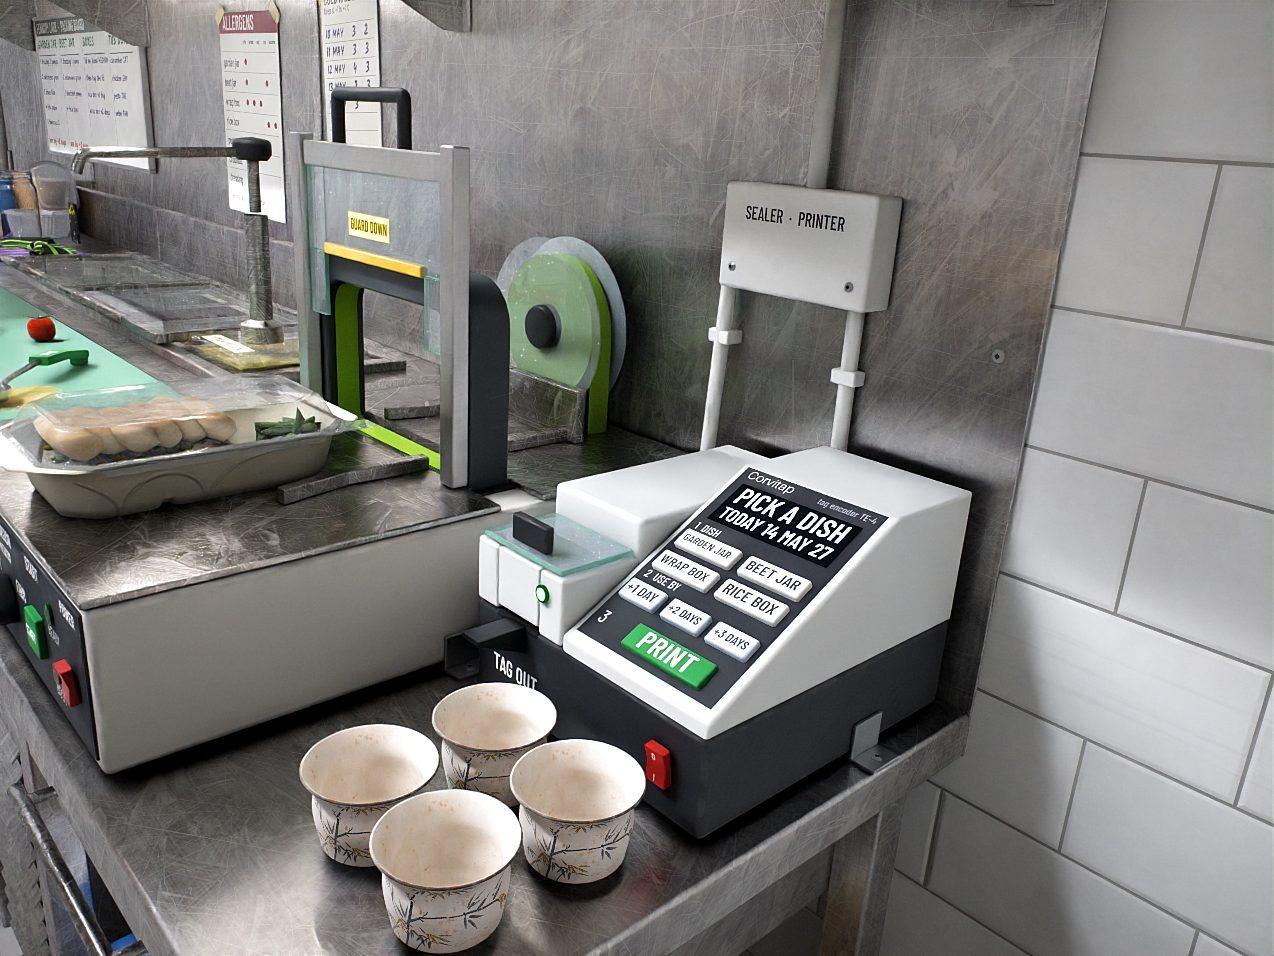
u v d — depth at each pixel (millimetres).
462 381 801
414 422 1004
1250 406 615
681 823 626
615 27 948
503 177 1115
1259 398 611
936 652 770
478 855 570
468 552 789
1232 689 652
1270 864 653
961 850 829
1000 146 696
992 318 722
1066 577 721
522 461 908
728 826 644
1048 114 668
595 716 674
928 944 871
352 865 578
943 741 771
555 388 974
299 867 585
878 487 736
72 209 2080
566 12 994
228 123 1615
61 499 711
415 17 1186
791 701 647
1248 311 607
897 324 781
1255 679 640
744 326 895
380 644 756
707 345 932
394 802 562
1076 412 695
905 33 733
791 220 792
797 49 804
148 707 645
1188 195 620
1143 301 650
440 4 1092
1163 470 659
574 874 572
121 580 632
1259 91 584
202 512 747
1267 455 613
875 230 742
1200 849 685
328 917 550
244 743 696
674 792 626
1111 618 702
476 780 623
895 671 733
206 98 1668
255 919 546
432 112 1194
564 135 1028
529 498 835
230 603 664
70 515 719
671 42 900
